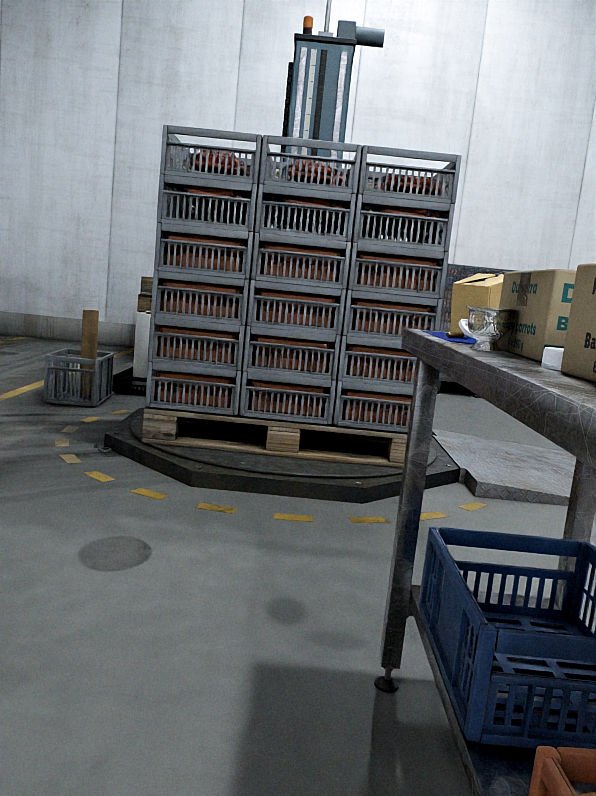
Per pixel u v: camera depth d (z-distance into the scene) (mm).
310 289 2853
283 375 2911
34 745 1165
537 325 836
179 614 1663
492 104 6834
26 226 7069
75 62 6809
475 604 968
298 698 1373
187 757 1173
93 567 1874
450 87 6812
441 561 1158
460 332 1141
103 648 1482
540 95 6816
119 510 2335
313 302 2861
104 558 1939
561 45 6740
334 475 2754
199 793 1094
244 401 2930
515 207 6991
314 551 2146
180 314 2883
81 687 1337
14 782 1078
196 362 2914
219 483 2672
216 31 6750
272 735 1252
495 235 7037
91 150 6942
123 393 4513
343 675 1471
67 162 6963
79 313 7207
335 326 2885
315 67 4457
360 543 2255
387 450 3051
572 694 1049
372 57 6775
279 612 1724
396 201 2791
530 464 3472
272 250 2827
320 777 1157
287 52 6775
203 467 2729
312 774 1162
